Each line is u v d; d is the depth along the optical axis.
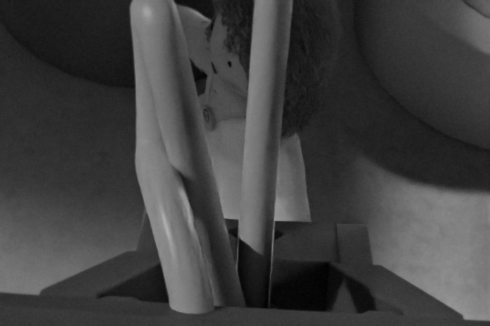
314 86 0.281
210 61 0.302
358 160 0.430
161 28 0.142
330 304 0.186
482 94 0.416
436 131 0.441
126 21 0.403
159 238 0.150
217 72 0.296
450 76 0.417
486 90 0.414
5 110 0.422
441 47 0.410
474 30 0.405
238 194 0.306
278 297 0.187
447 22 0.406
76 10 0.403
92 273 0.175
